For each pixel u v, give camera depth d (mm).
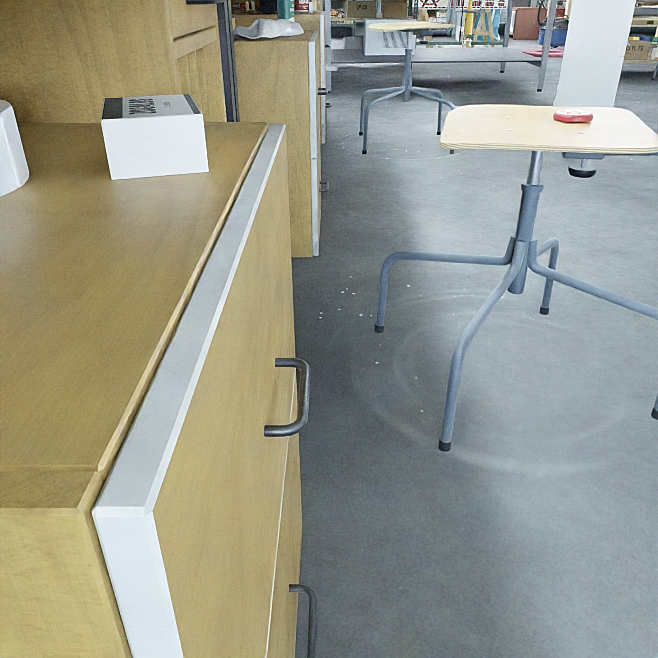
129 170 467
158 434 204
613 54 3670
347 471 1097
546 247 1388
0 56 641
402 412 1248
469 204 2426
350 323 1578
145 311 278
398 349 1464
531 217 1189
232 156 530
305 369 524
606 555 932
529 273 1843
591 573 904
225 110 958
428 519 997
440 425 1210
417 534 970
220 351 283
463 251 1999
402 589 882
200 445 240
